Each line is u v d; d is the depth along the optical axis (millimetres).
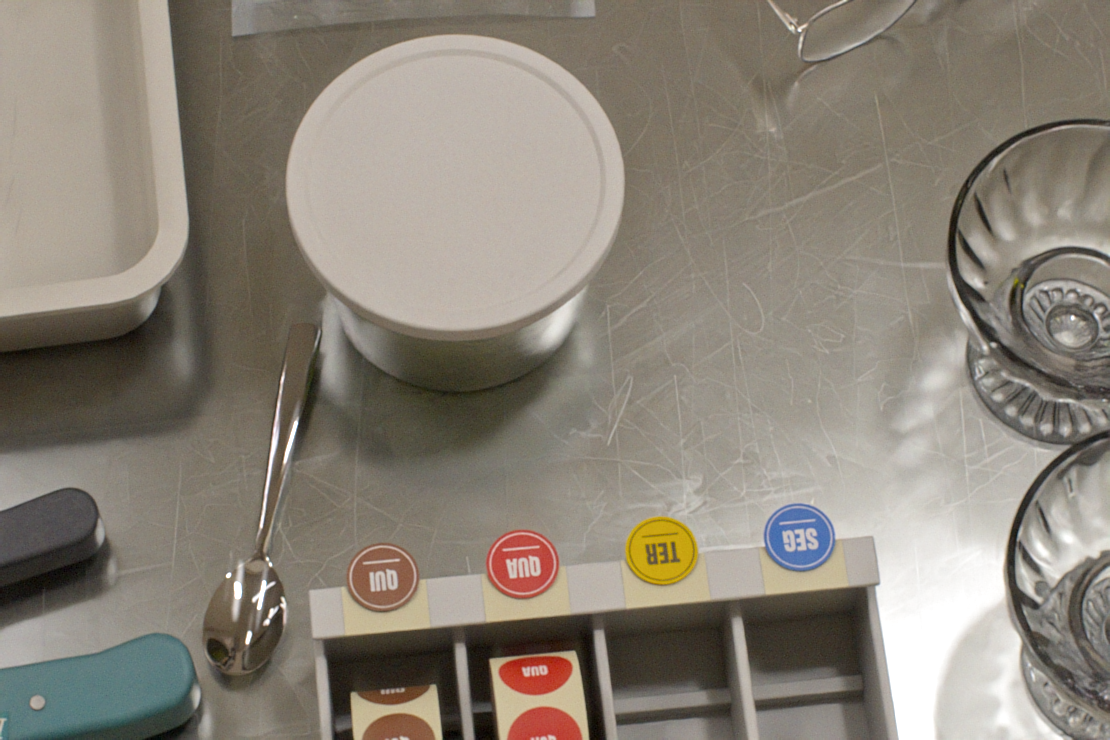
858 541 1004
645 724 1029
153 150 1057
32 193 1119
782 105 1143
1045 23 1162
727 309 1105
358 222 1033
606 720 988
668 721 1030
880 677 996
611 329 1101
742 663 997
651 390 1091
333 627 988
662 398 1089
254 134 1135
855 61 1152
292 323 1100
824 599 1029
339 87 1054
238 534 1064
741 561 1000
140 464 1075
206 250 1113
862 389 1092
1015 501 1073
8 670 1007
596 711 1020
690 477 1076
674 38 1156
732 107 1143
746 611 1032
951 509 1072
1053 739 1035
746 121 1140
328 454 1078
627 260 1113
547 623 1021
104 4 1156
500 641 1032
